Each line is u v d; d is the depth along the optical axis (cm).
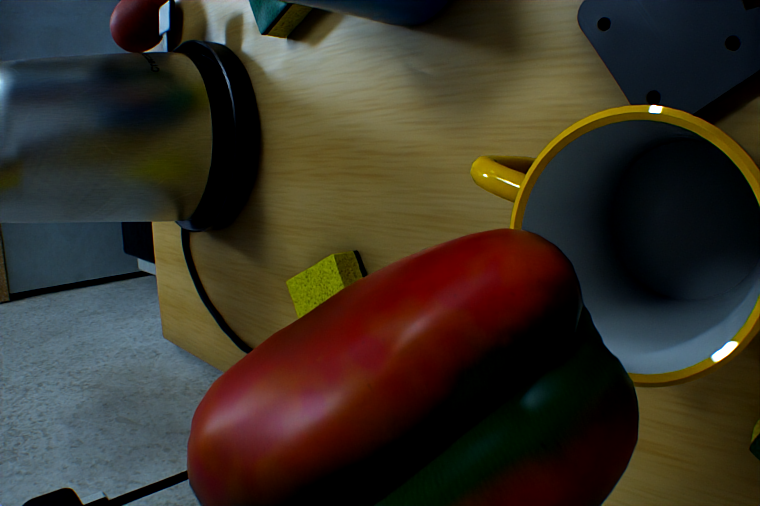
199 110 38.0
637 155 20.1
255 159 41.0
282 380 8.5
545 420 7.8
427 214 30.1
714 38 17.3
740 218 18.1
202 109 38.2
